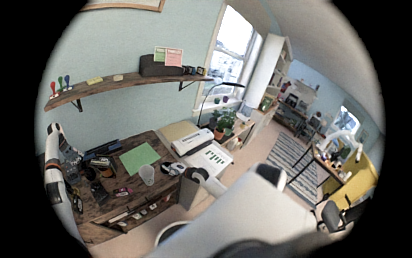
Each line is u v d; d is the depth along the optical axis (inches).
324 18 16.61
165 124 38.96
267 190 5.64
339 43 23.20
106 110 20.58
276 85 82.01
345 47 21.19
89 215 9.36
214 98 58.17
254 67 62.36
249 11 28.69
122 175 19.74
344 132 38.93
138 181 20.29
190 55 29.79
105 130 22.54
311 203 51.33
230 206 4.53
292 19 35.25
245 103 63.89
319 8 13.28
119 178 18.88
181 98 37.75
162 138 33.78
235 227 3.69
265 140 103.44
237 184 5.84
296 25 39.03
